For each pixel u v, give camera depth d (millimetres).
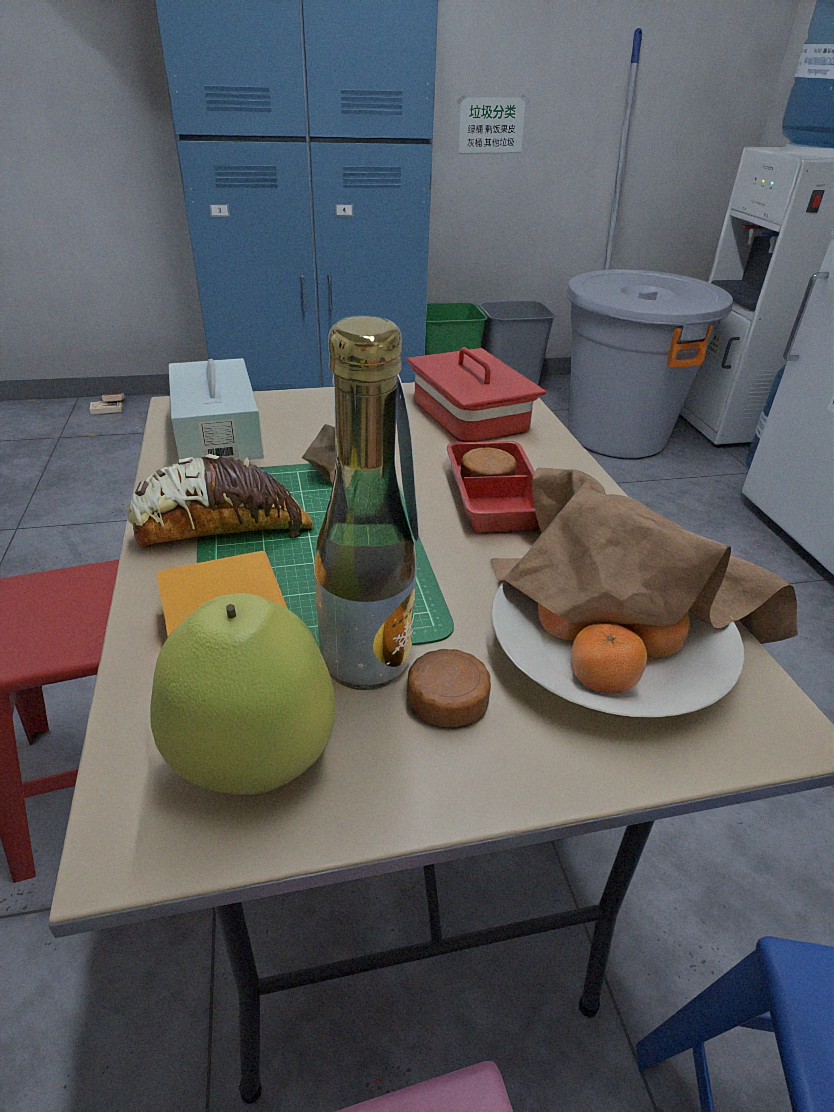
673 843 1285
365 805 504
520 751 548
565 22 2385
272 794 509
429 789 517
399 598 535
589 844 1278
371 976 1085
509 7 2330
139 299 2633
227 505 730
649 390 2315
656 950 1130
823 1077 635
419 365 1035
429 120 2096
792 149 2162
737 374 2423
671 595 584
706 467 2481
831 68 1982
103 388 2796
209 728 433
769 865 1256
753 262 2470
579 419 2518
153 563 730
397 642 566
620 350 2250
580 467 930
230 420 879
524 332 2739
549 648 638
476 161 2582
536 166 2632
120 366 2763
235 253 2205
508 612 646
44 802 1313
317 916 1157
